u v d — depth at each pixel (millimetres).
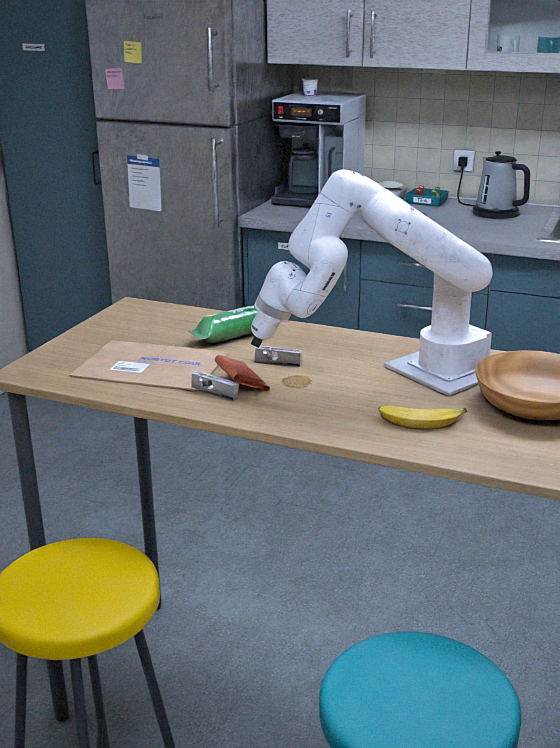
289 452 3711
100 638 1642
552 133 3605
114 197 3736
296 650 2637
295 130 3642
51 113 3794
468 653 1580
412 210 1703
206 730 2363
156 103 3496
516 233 3342
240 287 3741
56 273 4110
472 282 1775
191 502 3369
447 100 3715
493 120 3674
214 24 3283
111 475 3553
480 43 3276
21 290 4230
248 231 3642
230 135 3436
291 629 2720
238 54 3391
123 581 1772
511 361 1909
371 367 2014
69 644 1626
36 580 1777
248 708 2432
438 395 1880
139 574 1792
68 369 2016
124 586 1758
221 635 2698
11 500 3391
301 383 1936
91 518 3276
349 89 3856
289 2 3488
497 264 3295
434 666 1551
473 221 3502
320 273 1760
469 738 1406
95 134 3749
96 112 3616
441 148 3799
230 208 3547
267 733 2352
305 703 2447
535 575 2952
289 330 2222
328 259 1756
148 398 1877
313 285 1767
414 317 3503
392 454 1655
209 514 3295
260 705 2441
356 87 3841
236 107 3446
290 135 3661
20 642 1639
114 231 3801
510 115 3641
